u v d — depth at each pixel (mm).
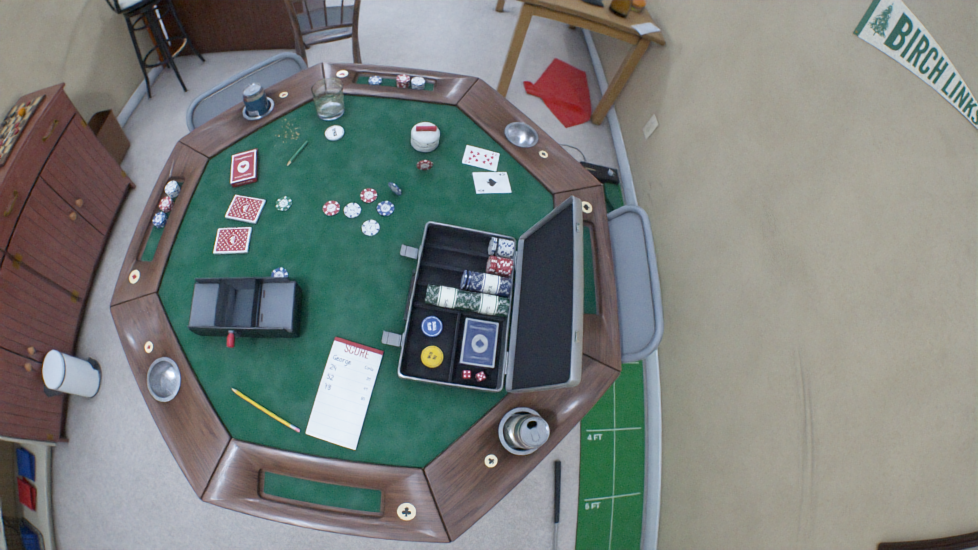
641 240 924
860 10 456
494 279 757
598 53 2420
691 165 1412
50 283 924
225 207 769
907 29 314
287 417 627
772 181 955
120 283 635
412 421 669
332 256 770
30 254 779
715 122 1242
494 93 1039
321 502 580
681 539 1064
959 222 290
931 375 343
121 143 1499
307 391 655
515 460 659
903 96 406
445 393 700
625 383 1545
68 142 909
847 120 622
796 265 848
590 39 2536
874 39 444
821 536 508
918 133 385
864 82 530
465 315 759
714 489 999
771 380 886
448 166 912
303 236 776
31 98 714
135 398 1136
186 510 1014
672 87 1535
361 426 643
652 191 1722
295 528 1101
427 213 849
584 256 881
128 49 1442
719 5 1106
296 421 628
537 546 1218
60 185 916
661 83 1630
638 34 1490
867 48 482
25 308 754
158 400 566
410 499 600
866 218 591
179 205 738
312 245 772
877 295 547
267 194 801
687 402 1277
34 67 736
